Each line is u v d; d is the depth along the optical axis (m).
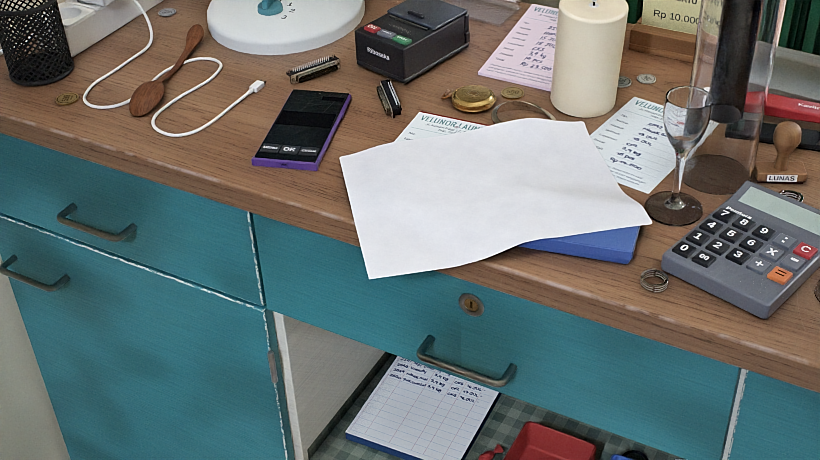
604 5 1.171
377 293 1.151
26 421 1.677
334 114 1.233
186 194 1.217
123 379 1.526
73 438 1.712
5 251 1.488
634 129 1.200
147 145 1.212
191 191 1.184
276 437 1.412
